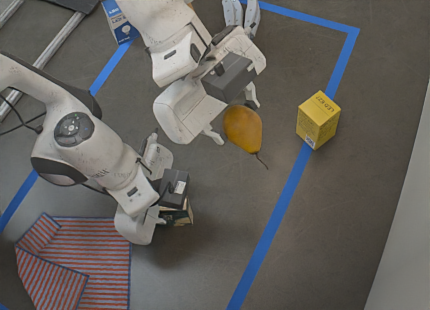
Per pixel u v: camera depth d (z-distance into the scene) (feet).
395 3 4.617
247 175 3.525
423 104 3.830
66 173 2.557
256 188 3.448
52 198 3.435
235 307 2.849
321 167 3.529
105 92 4.100
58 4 4.757
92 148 2.473
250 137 2.496
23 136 3.817
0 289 2.925
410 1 4.623
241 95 4.017
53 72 4.268
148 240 2.817
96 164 2.517
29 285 2.931
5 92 4.131
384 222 3.184
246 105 2.670
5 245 3.160
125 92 4.092
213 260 3.087
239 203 3.374
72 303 2.871
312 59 4.226
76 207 3.385
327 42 4.344
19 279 2.984
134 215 2.621
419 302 1.517
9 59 2.572
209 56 2.627
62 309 2.839
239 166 3.579
